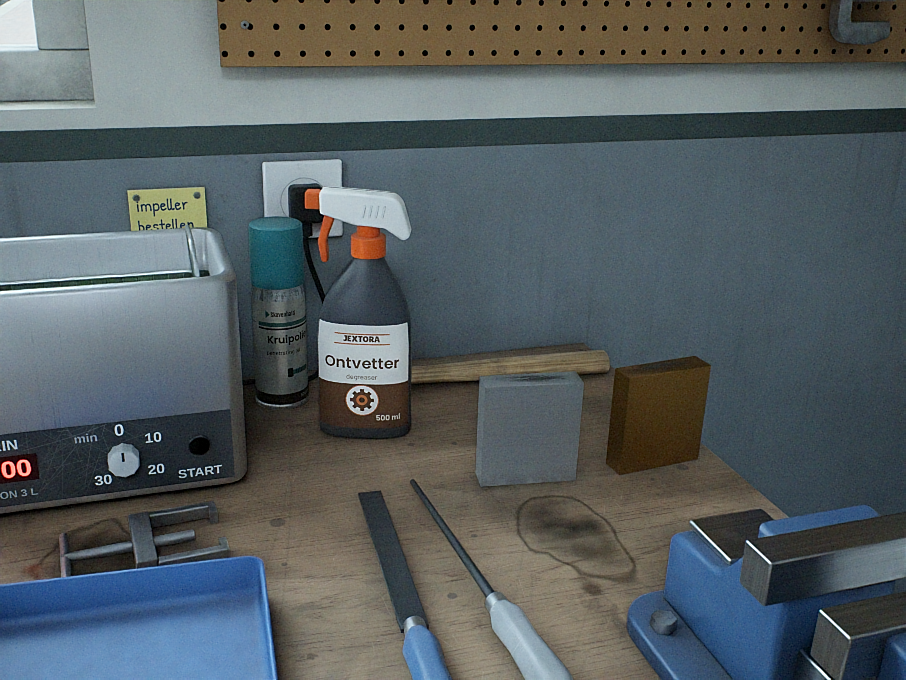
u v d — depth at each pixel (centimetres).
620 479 89.5
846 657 48.3
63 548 75.1
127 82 94.1
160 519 79.6
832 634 49.1
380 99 102.4
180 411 81.1
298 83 99.2
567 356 110.3
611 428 90.4
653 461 91.2
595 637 68.7
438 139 105.9
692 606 66.2
